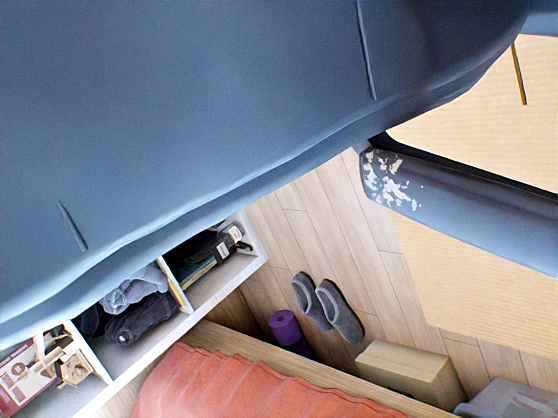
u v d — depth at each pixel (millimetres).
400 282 1723
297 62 364
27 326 357
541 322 1271
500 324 1367
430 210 437
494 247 409
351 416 1583
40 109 307
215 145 370
